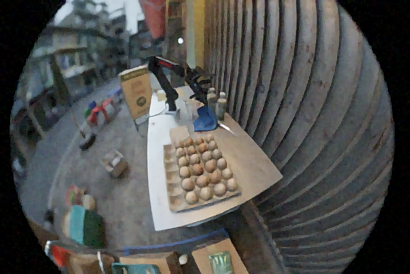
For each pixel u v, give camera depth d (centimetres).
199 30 90.2
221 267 29.4
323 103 23.4
